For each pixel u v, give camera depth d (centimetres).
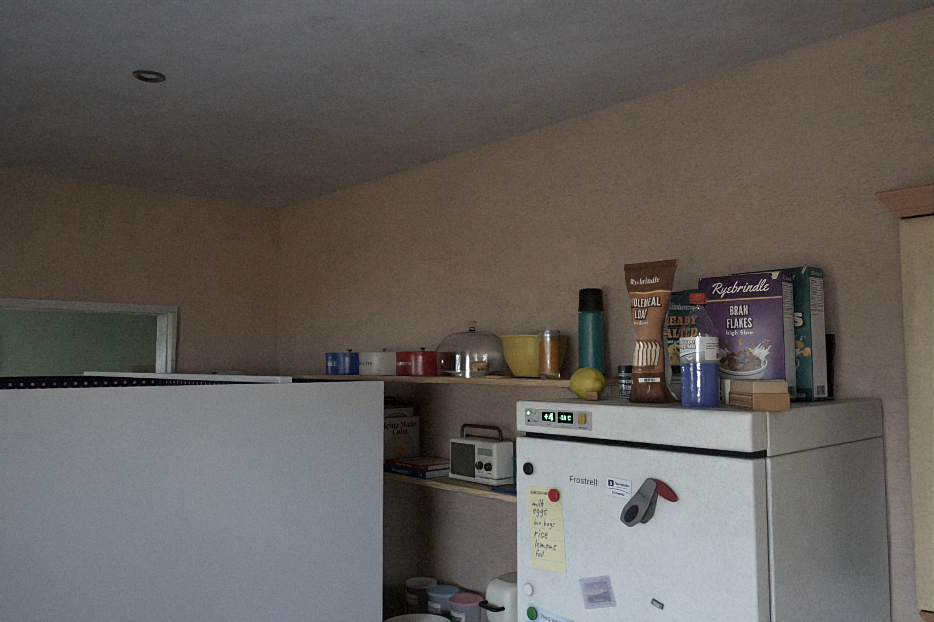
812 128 185.5
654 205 218.4
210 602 170.1
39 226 312.0
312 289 358.5
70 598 150.5
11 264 304.3
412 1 164.5
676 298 193.9
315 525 189.9
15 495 144.9
